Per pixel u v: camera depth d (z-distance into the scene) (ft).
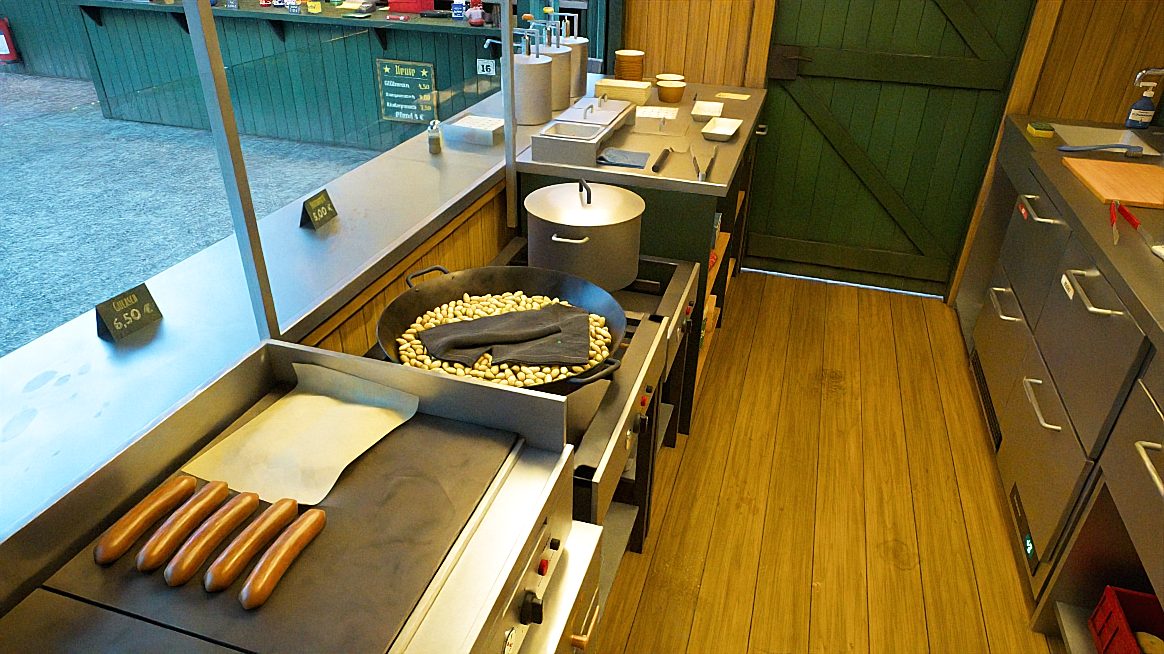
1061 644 6.099
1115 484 5.062
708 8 10.463
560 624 3.511
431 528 3.080
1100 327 5.713
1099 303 5.805
